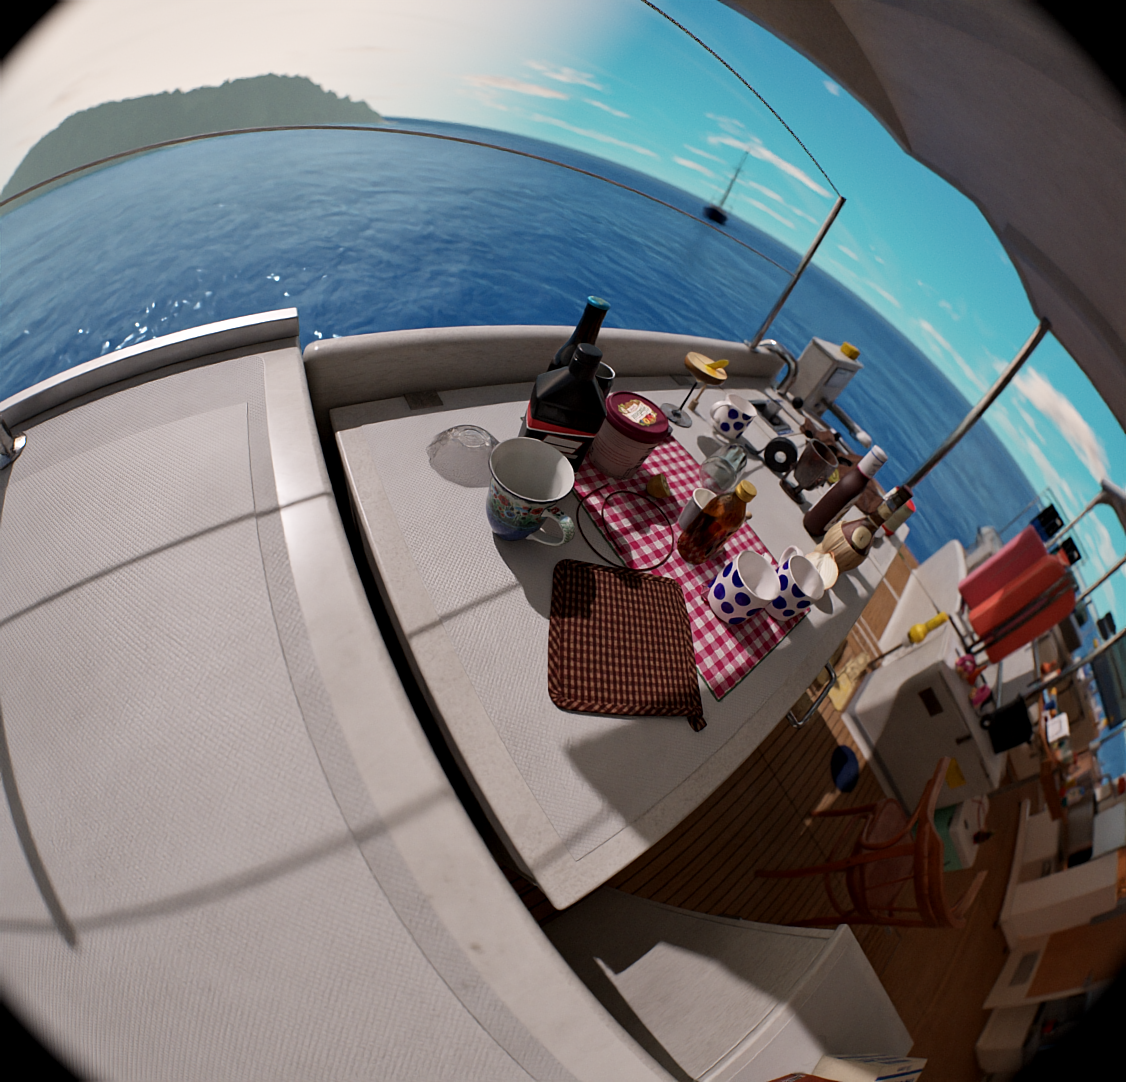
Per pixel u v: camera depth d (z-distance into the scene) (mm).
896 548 949
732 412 873
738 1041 213
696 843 1173
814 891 1087
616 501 660
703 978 395
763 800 1330
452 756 471
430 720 527
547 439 525
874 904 711
